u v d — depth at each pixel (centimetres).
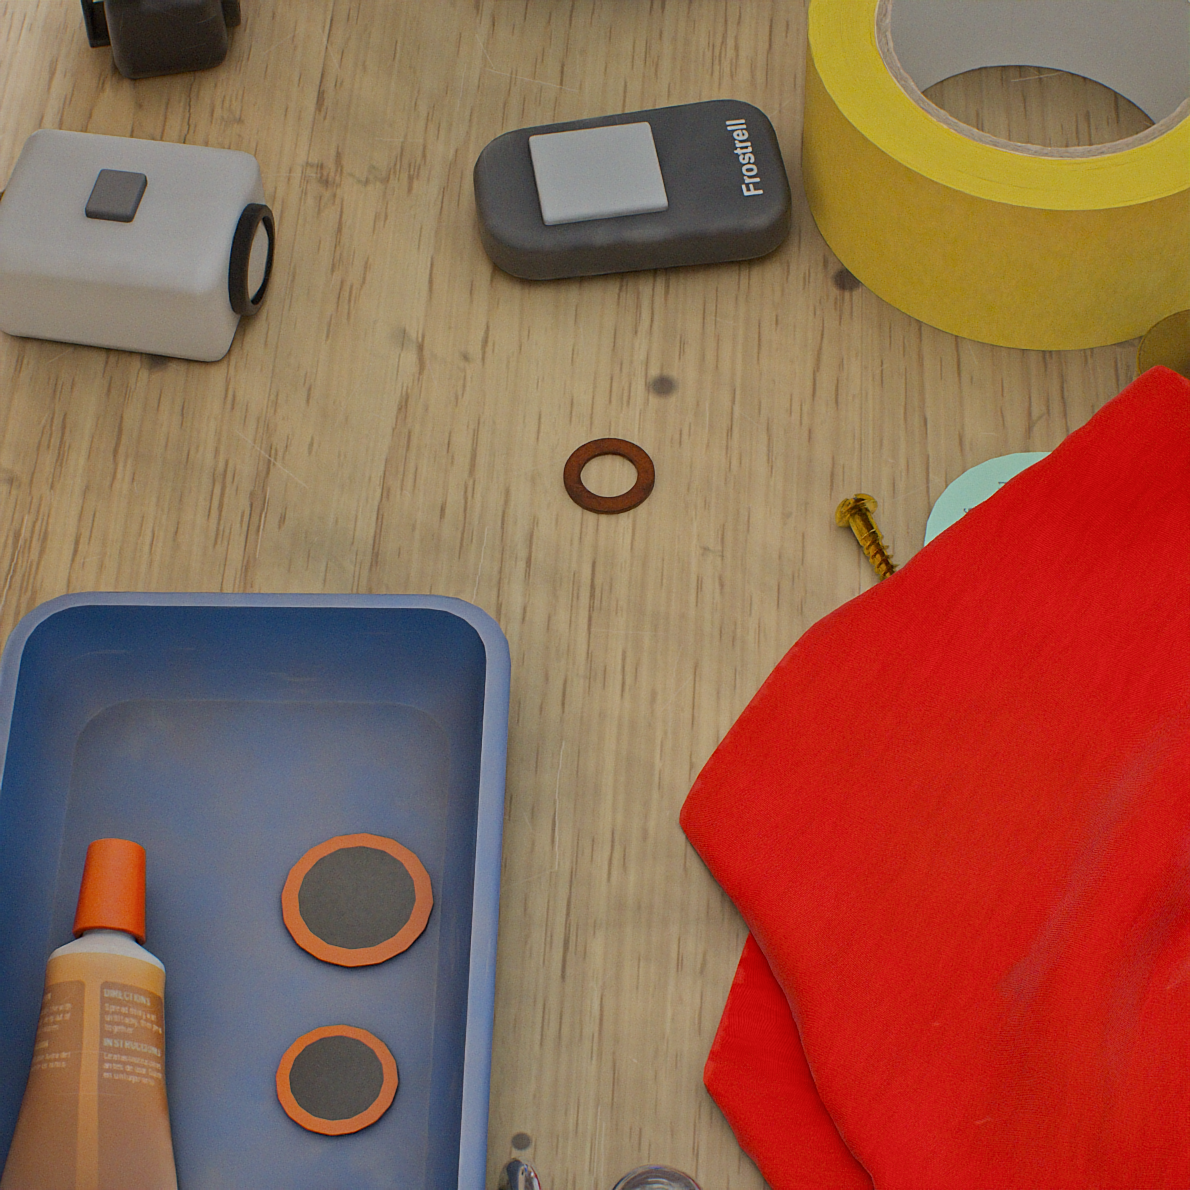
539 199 71.9
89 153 71.6
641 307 72.4
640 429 70.3
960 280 70.0
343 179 75.1
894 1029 60.2
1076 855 62.1
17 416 71.2
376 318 72.5
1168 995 59.7
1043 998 59.1
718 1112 60.3
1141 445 66.9
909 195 68.7
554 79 76.9
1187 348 68.5
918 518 68.6
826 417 70.3
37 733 64.8
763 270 73.0
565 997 61.9
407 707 66.0
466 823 63.8
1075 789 63.7
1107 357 71.1
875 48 70.3
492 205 72.0
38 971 62.4
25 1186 58.8
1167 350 68.4
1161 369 66.9
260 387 71.4
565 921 63.0
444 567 68.2
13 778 63.1
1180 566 67.1
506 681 63.6
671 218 71.6
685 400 70.7
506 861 63.8
